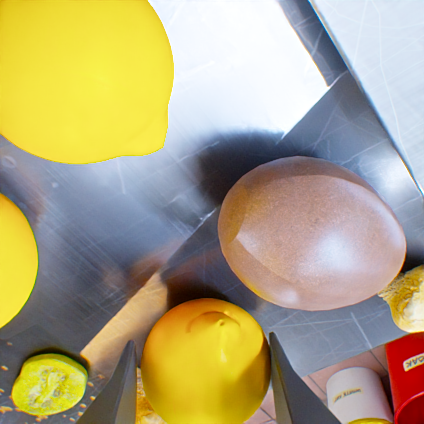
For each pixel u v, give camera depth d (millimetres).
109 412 240
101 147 182
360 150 254
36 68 163
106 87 169
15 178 259
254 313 316
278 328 324
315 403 239
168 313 286
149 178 261
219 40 223
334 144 252
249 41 223
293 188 217
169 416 270
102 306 310
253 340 273
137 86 175
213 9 215
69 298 305
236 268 229
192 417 264
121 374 260
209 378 260
